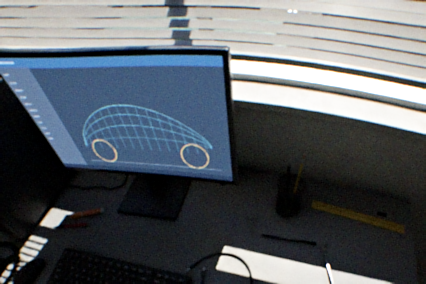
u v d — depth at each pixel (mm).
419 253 1066
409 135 626
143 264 744
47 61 502
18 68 525
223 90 509
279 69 739
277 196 863
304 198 857
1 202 692
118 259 754
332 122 718
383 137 707
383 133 697
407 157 733
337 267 727
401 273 712
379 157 764
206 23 556
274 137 815
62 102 585
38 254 769
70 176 920
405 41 489
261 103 675
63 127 652
